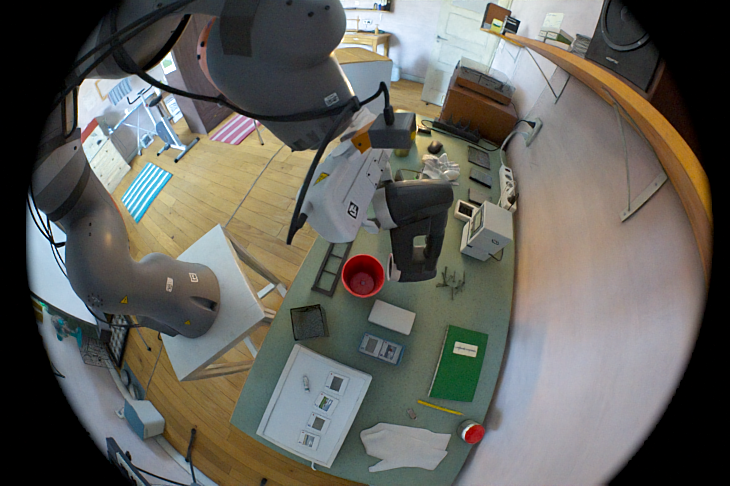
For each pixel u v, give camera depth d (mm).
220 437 674
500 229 492
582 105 343
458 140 950
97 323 255
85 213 103
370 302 547
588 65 96
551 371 288
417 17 2021
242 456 634
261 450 697
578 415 140
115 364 610
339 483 631
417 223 303
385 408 408
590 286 279
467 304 554
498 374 478
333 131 150
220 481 427
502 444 269
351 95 180
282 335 484
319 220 207
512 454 215
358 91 1769
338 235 216
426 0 1694
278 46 90
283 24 79
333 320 517
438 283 578
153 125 2181
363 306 540
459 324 524
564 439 127
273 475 597
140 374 701
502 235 484
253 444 710
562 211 456
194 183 1666
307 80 139
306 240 1437
